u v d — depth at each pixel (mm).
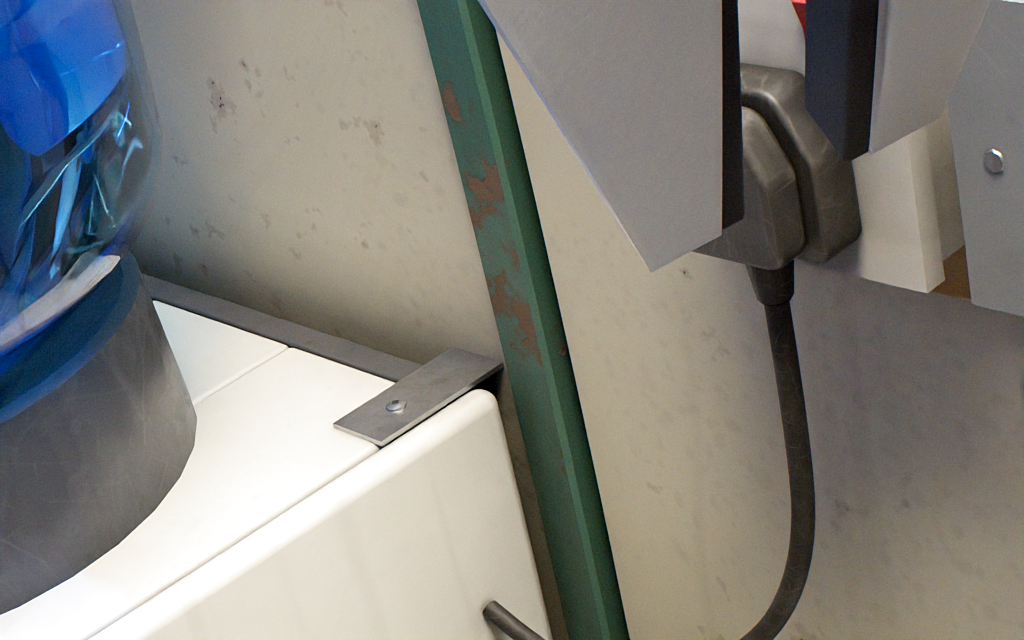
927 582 618
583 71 103
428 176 737
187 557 705
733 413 659
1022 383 546
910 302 568
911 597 627
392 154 748
